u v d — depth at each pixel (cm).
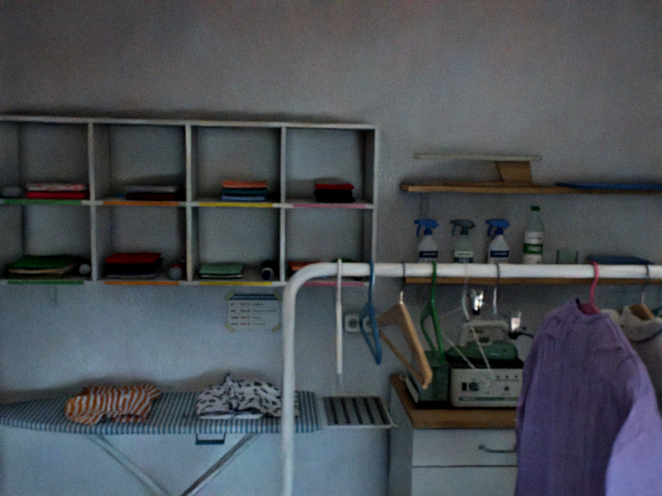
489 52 315.2
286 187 316.3
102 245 296.5
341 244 321.2
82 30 303.0
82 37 303.3
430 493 280.8
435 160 319.7
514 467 281.7
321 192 294.3
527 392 176.1
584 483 146.4
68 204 282.3
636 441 128.5
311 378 328.9
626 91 321.3
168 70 307.3
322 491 336.2
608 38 317.8
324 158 315.8
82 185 285.6
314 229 319.5
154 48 305.7
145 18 304.0
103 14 302.7
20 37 301.7
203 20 305.6
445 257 325.7
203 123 281.6
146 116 309.1
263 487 334.1
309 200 304.7
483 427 277.7
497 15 313.3
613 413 136.8
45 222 311.5
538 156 308.0
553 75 318.3
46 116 306.5
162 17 304.4
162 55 306.3
